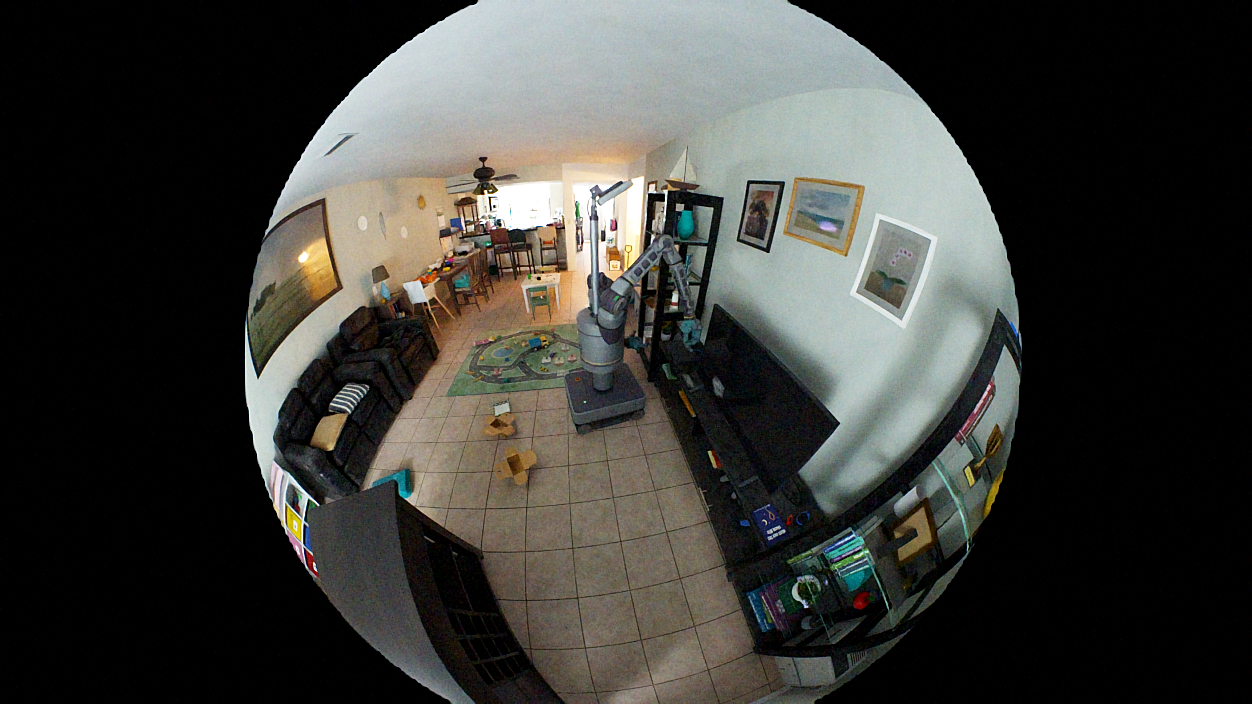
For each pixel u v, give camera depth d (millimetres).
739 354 1218
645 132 2063
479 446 1799
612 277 5483
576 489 1599
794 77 558
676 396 1979
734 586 1085
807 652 403
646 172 3370
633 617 961
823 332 995
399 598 328
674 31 436
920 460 309
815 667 342
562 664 690
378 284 2351
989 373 146
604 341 1626
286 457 595
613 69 801
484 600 862
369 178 1607
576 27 404
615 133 2139
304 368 1130
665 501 1559
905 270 553
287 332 861
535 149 2721
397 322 2229
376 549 422
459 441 1810
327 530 350
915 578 238
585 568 1179
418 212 3064
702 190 1898
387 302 2310
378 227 2163
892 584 276
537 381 2491
